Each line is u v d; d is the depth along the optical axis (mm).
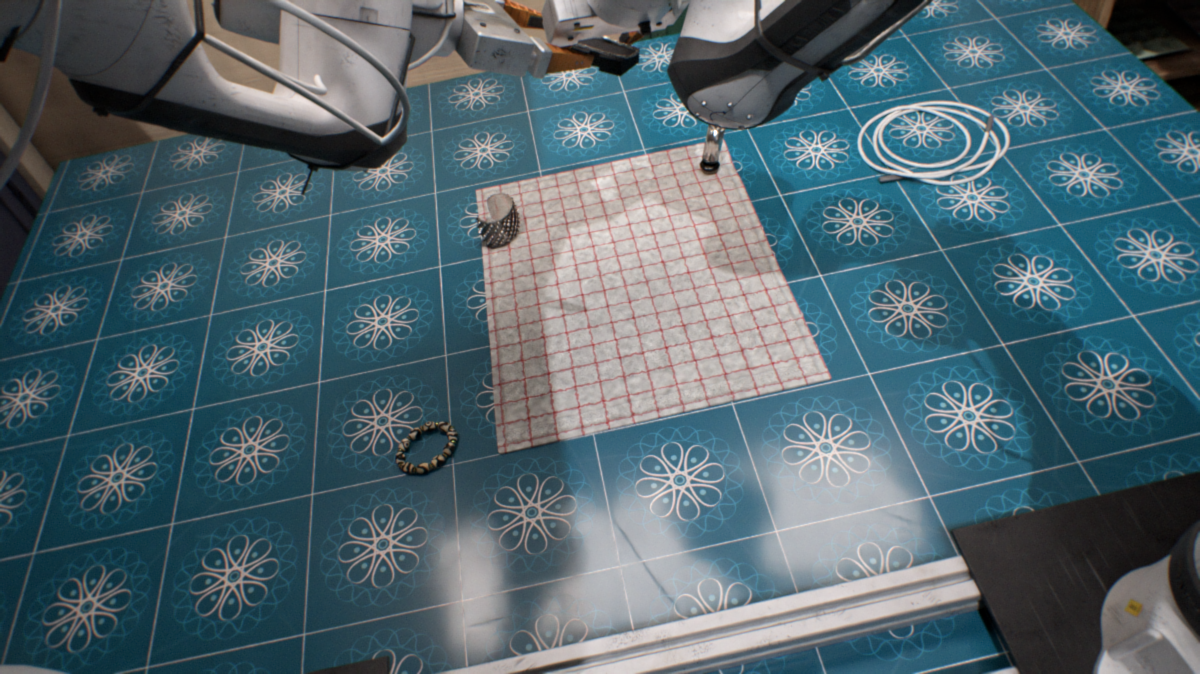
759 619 731
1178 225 1026
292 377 1030
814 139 1215
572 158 1251
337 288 1125
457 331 1048
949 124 1203
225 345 1079
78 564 889
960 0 1417
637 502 863
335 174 1294
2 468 988
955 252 1039
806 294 1022
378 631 804
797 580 789
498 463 914
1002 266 1015
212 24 1751
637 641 729
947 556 787
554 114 1330
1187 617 577
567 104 1345
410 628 802
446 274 1118
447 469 916
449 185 1243
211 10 1728
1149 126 1153
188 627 828
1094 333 935
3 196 1816
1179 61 1884
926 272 1023
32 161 1869
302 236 1205
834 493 844
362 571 847
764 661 744
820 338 975
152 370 1065
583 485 884
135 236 1252
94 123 1878
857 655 738
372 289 1116
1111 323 941
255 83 1871
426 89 1423
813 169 1172
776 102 601
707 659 714
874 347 958
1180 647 587
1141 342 919
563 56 766
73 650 825
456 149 1300
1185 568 577
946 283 1008
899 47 1345
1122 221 1041
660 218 1136
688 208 1143
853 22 499
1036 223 1056
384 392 997
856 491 843
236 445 971
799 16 506
